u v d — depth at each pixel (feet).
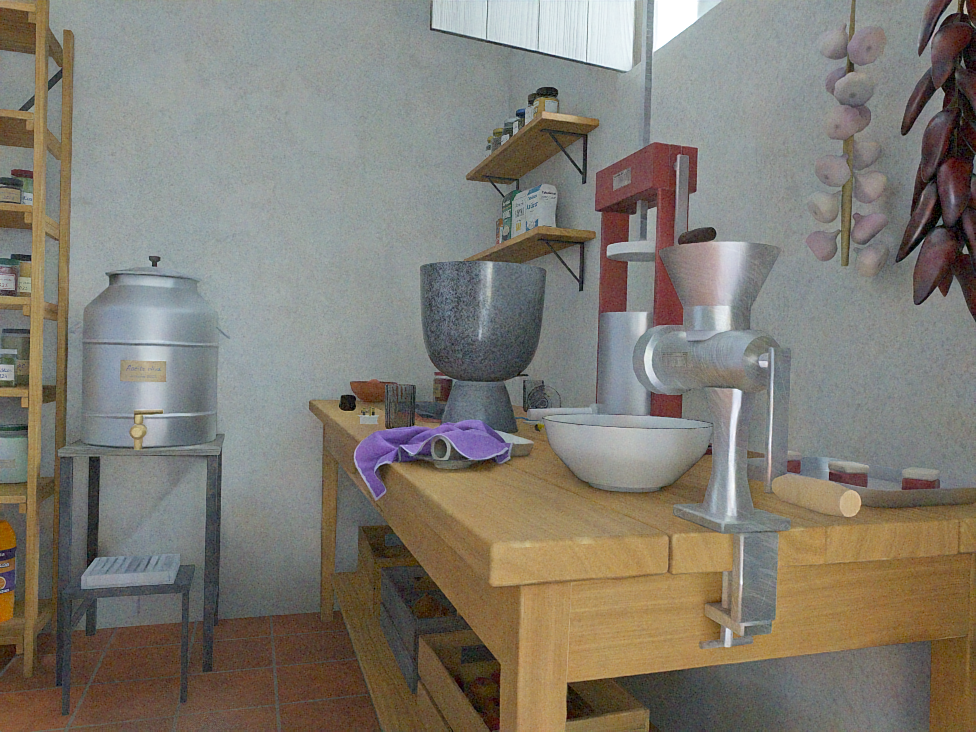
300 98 8.571
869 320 3.812
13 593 7.192
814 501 2.008
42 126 6.737
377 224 8.880
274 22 8.463
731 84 4.969
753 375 2.278
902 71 3.652
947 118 3.036
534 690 2.286
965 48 3.090
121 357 6.802
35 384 6.766
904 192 3.624
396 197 8.943
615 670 2.379
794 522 2.467
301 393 8.651
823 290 4.124
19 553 7.795
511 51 9.315
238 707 6.342
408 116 8.966
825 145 4.135
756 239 4.685
